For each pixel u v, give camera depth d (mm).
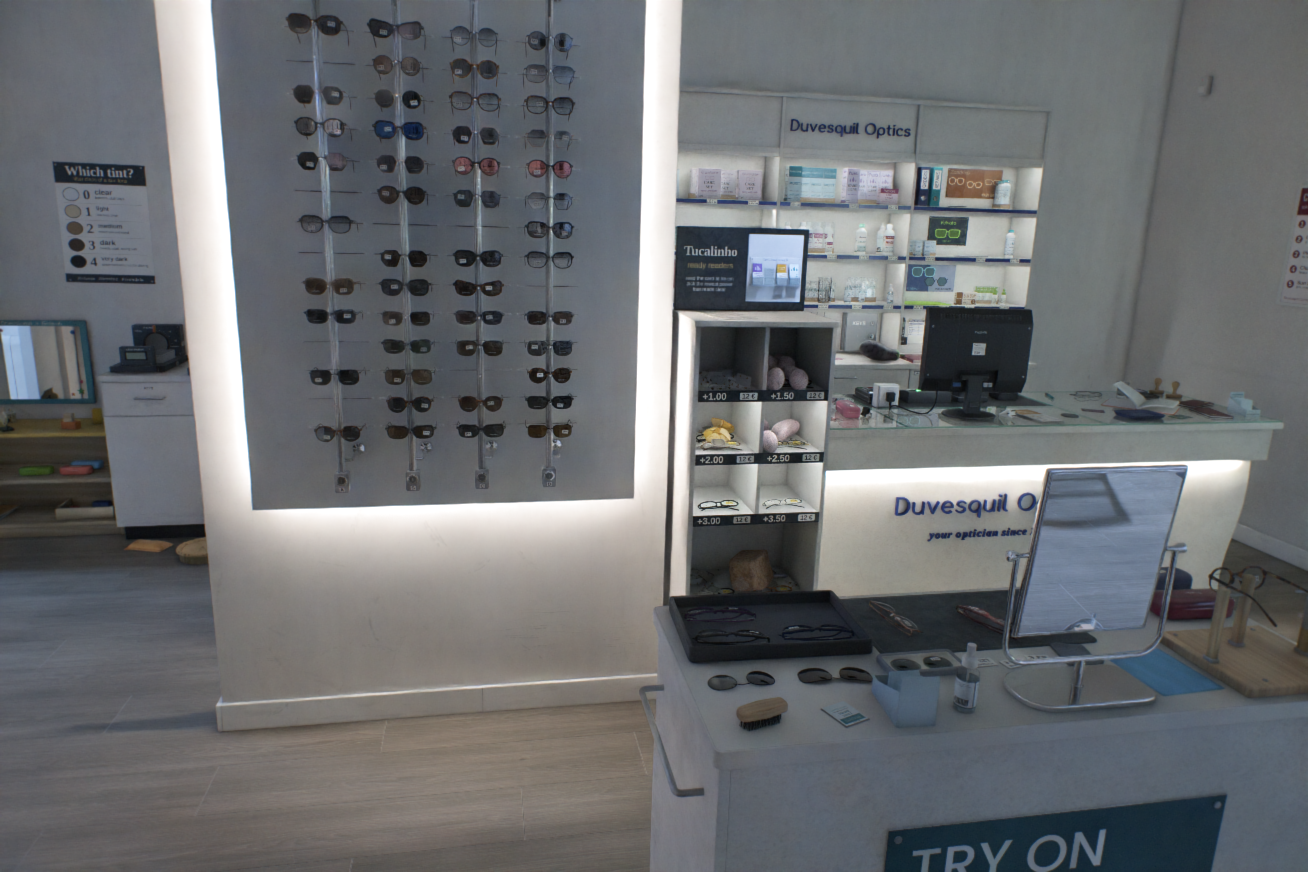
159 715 2899
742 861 1330
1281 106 4570
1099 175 5357
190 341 2537
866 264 5205
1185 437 3497
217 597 2727
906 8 4904
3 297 4419
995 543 3516
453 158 2467
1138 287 5589
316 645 2823
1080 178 5339
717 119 4624
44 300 4456
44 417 4586
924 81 5021
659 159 2659
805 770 1312
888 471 3350
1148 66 5249
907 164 4944
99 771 2603
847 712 1374
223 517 2673
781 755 1285
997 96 5121
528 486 2734
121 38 4248
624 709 3014
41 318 4473
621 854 2324
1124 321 5629
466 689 2939
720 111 4617
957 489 3425
